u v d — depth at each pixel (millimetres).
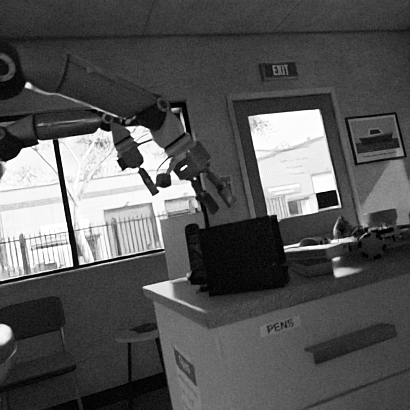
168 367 1232
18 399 2615
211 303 789
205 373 852
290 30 3616
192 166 791
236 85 3419
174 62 3267
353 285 817
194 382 951
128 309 2904
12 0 2479
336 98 3731
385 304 856
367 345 790
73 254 2897
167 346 1194
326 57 3756
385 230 1045
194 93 3287
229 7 3039
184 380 1049
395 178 3827
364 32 3939
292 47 3650
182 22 3122
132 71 3145
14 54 602
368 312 840
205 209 3251
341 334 814
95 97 693
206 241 872
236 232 845
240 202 3290
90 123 1072
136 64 3163
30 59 615
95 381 2773
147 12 2893
